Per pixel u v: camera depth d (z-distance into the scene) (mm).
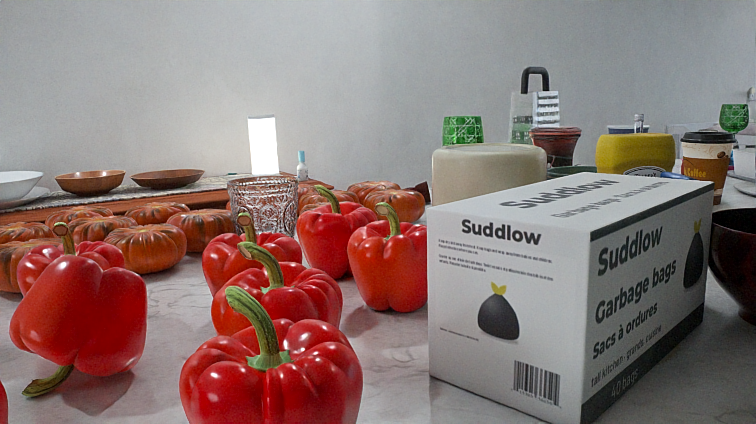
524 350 333
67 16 1962
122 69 2078
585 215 332
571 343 310
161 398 372
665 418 328
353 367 274
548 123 1098
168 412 354
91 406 362
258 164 2042
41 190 1859
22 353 444
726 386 360
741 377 370
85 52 2009
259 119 2007
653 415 332
